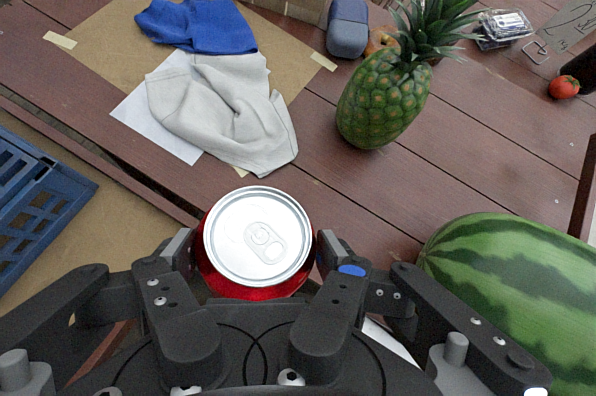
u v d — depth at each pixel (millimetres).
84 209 431
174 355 54
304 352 57
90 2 523
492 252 301
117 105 468
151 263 104
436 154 523
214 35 515
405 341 101
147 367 61
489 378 67
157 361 63
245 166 462
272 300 89
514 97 593
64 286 87
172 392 53
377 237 460
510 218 333
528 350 276
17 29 486
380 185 489
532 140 565
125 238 427
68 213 410
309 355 56
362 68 382
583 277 275
